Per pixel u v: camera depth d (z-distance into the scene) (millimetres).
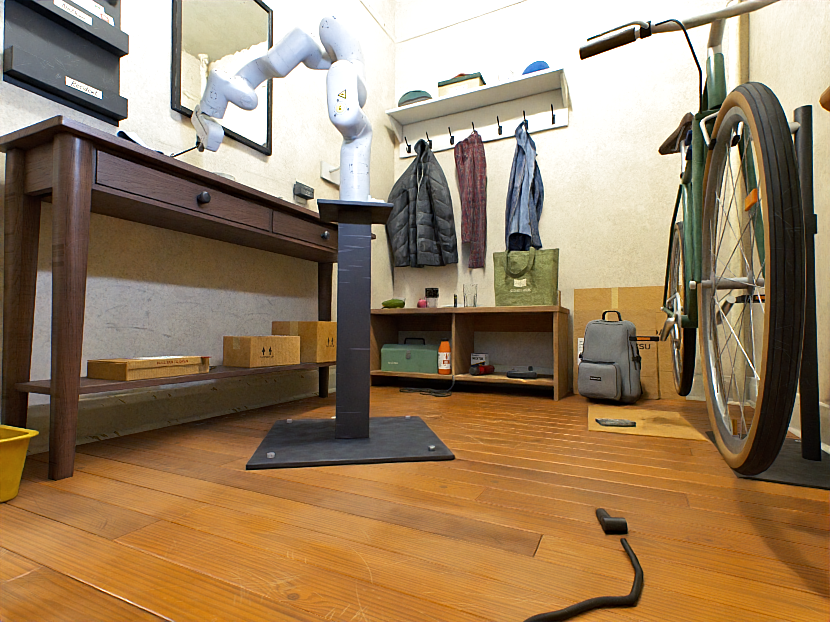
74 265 1002
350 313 1304
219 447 1243
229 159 1794
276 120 2034
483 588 573
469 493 902
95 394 1344
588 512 815
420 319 2830
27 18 1212
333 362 1870
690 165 1402
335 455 1117
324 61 1489
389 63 2991
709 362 1058
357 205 1264
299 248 1788
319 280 2175
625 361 2007
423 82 2956
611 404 2015
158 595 558
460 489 924
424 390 2396
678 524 772
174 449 1222
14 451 858
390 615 519
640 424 1570
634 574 612
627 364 2002
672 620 518
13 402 1083
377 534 720
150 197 1170
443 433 1421
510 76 2541
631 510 828
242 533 723
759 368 2005
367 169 1349
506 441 1325
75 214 1004
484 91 2569
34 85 1218
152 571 612
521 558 649
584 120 2486
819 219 1352
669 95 2304
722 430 896
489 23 2762
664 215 2291
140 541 698
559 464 1103
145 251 1483
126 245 1429
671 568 629
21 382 1096
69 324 994
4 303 1097
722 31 978
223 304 1758
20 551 671
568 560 645
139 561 638
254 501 856
